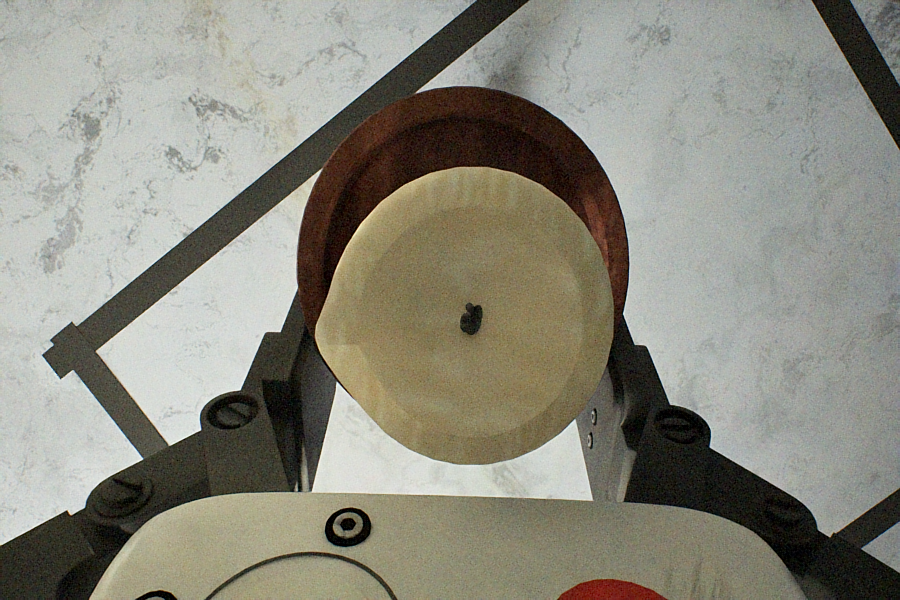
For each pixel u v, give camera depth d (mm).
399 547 92
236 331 378
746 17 358
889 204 371
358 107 362
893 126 365
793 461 390
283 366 135
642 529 98
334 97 362
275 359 136
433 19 357
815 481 392
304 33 358
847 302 378
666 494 114
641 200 370
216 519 97
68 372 381
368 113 363
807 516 118
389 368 94
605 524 99
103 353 379
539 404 92
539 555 92
